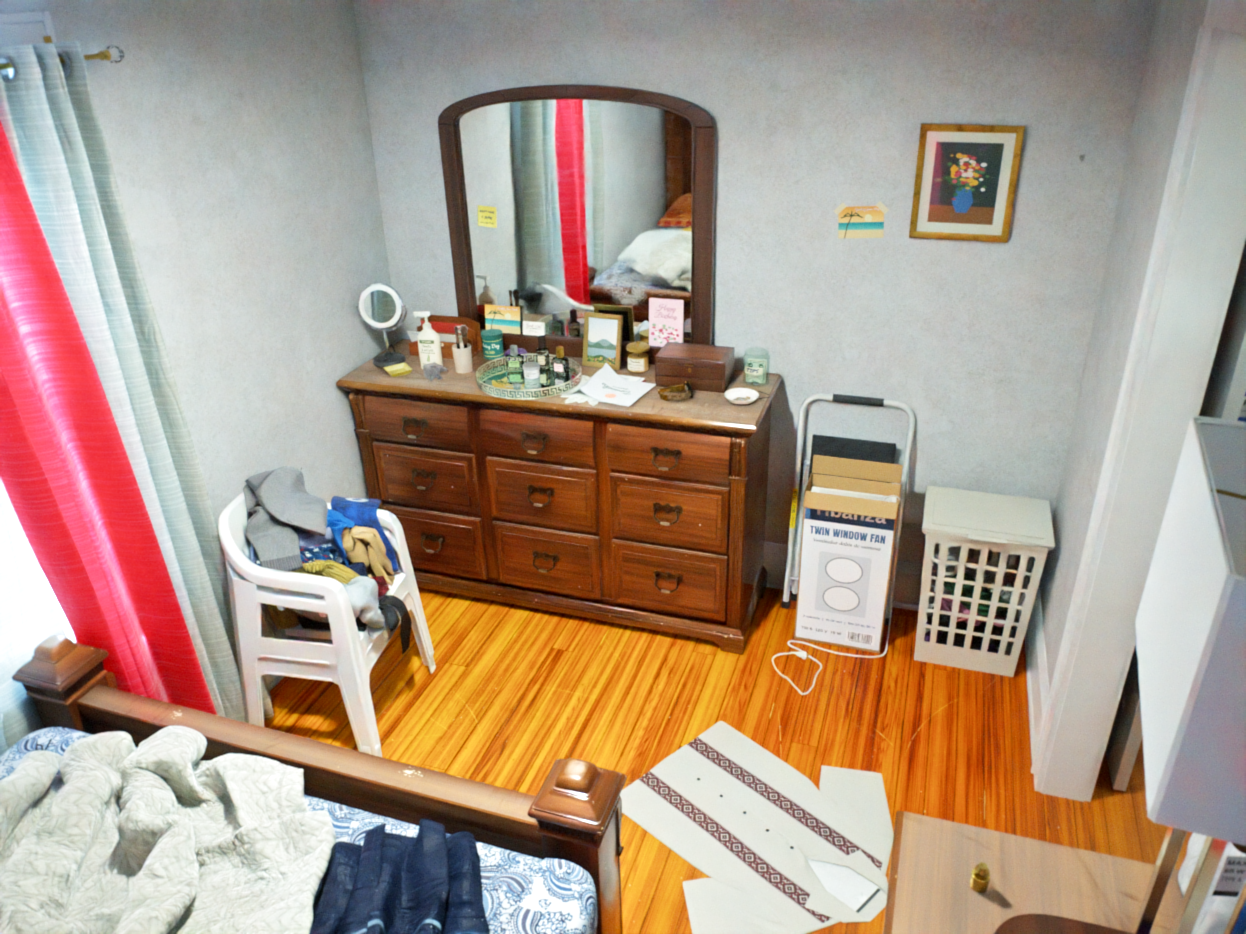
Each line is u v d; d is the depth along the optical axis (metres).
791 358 3.411
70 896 1.836
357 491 3.783
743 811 2.802
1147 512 2.355
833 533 3.295
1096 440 2.712
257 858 1.896
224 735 2.261
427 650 3.376
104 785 2.010
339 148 3.389
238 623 2.865
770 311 3.359
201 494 2.761
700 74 3.079
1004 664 3.299
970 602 3.232
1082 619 2.547
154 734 2.167
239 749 2.232
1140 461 2.306
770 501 3.700
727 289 3.375
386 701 3.301
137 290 2.455
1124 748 2.755
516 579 3.701
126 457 2.377
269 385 3.193
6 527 2.246
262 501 2.912
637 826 2.776
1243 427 0.760
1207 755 0.625
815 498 3.232
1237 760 0.617
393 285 3.826
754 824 2.760
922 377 3.284
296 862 1.907
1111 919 1.044
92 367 2.256
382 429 3.566
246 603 2.827
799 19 2.910
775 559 3.795
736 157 3.160
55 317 2.203
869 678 3.332
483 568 3.725
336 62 3.307
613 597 3.600
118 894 1.854
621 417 3.175
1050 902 1.067
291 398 3.313
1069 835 2.690
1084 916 1.049
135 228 2.573
